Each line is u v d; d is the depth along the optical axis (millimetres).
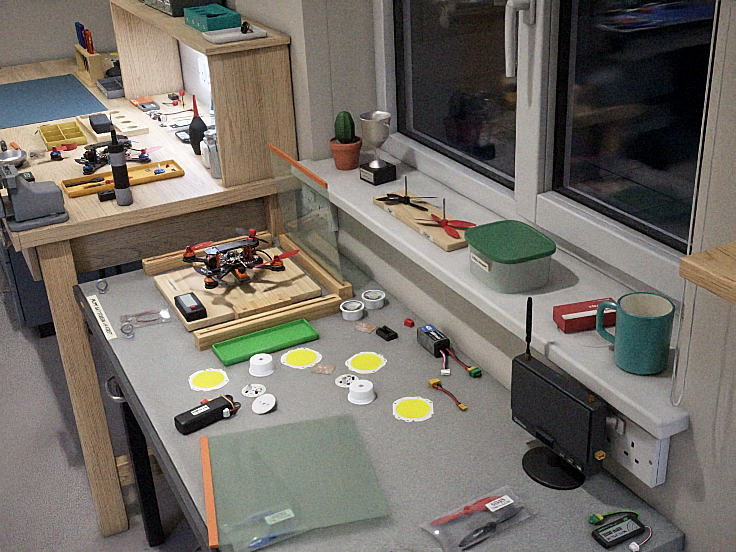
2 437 2895
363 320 1897
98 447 2344
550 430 1385
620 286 1563
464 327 1737
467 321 1721
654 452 1271
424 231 1778
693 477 1252
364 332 1852
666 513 1324
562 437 1363
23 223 2050
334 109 2189
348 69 2167
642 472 1305
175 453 1518
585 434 1312
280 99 2216
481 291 1569
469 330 1722
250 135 2216
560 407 1347
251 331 1850
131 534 2466
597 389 1317
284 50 2174
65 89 3186
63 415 2991
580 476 1408
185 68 3041
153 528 2395
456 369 1711
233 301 1956
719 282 821
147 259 2146
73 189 2264
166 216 2173
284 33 2190
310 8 2070
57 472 2722
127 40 2958
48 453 2809
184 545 2418
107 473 2385
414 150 2120
